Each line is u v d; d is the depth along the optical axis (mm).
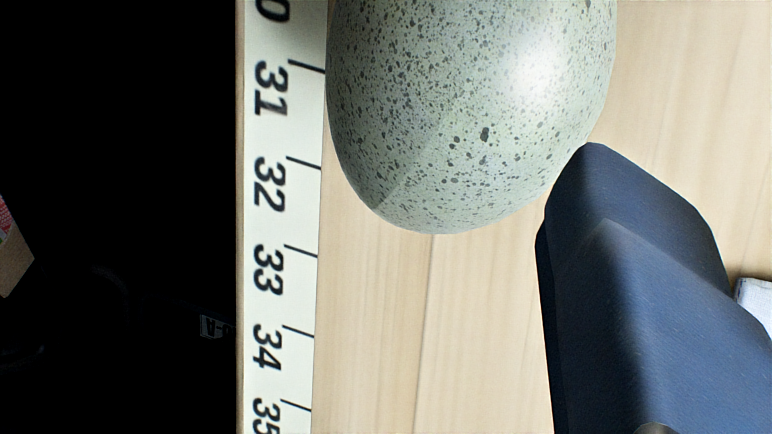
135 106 1159
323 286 388
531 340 375
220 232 1385
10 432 1177
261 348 409
